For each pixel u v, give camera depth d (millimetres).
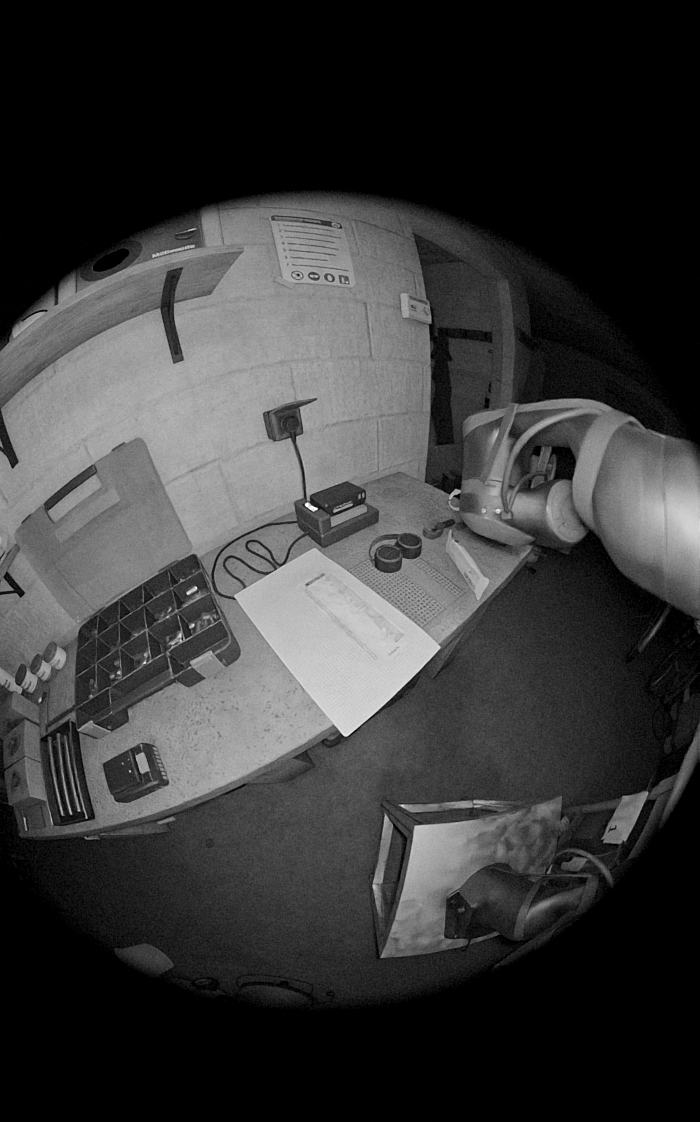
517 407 155
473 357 962
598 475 76
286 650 431
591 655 939
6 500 213
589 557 1432
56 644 447
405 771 867
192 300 197
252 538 660
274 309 294
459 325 816
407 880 254
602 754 558
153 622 488
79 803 227
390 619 441
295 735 339
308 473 670
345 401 561
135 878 475
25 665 396
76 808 212
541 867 155
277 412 448
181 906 419
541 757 724
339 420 597
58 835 156
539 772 681
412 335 457
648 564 50
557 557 1484
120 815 240
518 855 212
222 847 695
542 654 1051
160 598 498
